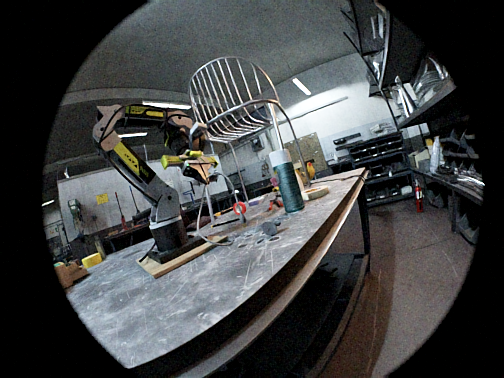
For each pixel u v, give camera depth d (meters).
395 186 2.392
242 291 0.172
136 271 0.298
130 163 0.306
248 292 0.167
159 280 0.238
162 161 0.358
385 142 2.146
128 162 0.302
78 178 1.623
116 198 2.318
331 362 0.445
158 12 1.016
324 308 0.701
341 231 2.061
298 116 5.010
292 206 0.485
